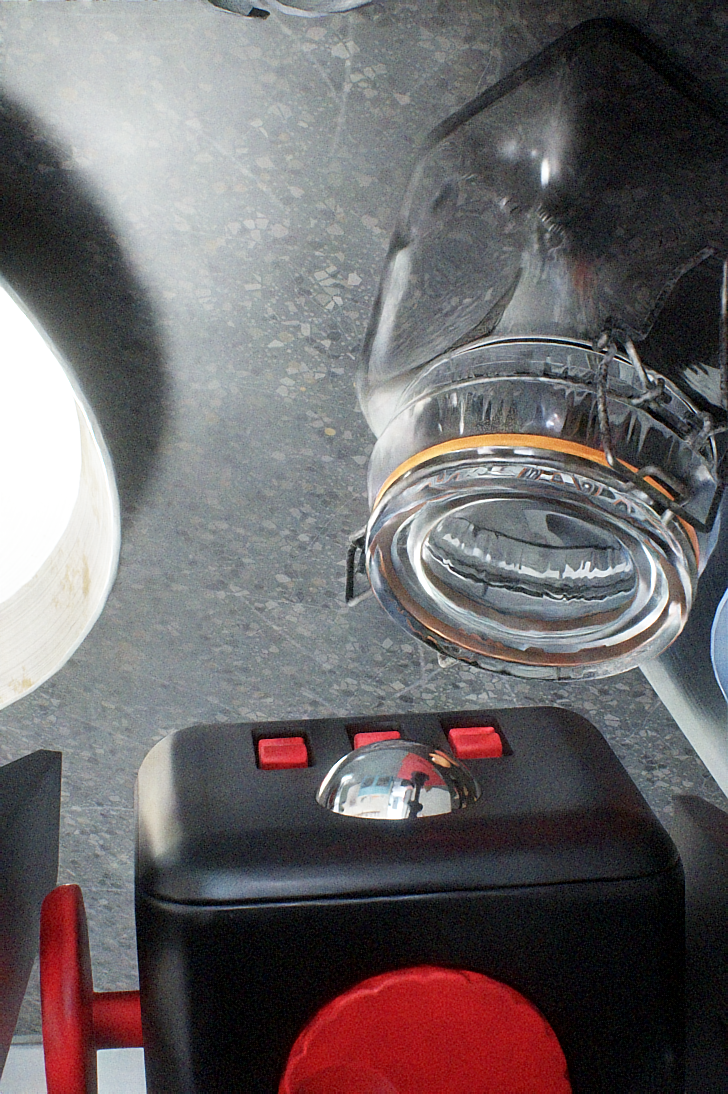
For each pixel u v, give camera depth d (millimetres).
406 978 149
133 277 582
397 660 682
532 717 174
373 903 149
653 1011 152
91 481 631
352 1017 149
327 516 639
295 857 150
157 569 671
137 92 536
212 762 166
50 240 578
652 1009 152
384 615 667
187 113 538
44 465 641
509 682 680
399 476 449
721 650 613
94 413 587
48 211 570
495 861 150
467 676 682
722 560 620
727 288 463
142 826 162
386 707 701
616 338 442
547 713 175
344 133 534
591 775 161
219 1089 151
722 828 170
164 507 649
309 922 149
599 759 165
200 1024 150
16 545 671
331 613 671
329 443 616
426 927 150
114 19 521
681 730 682
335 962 150
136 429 626
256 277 574
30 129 551
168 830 155
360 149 537
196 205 560
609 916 150
